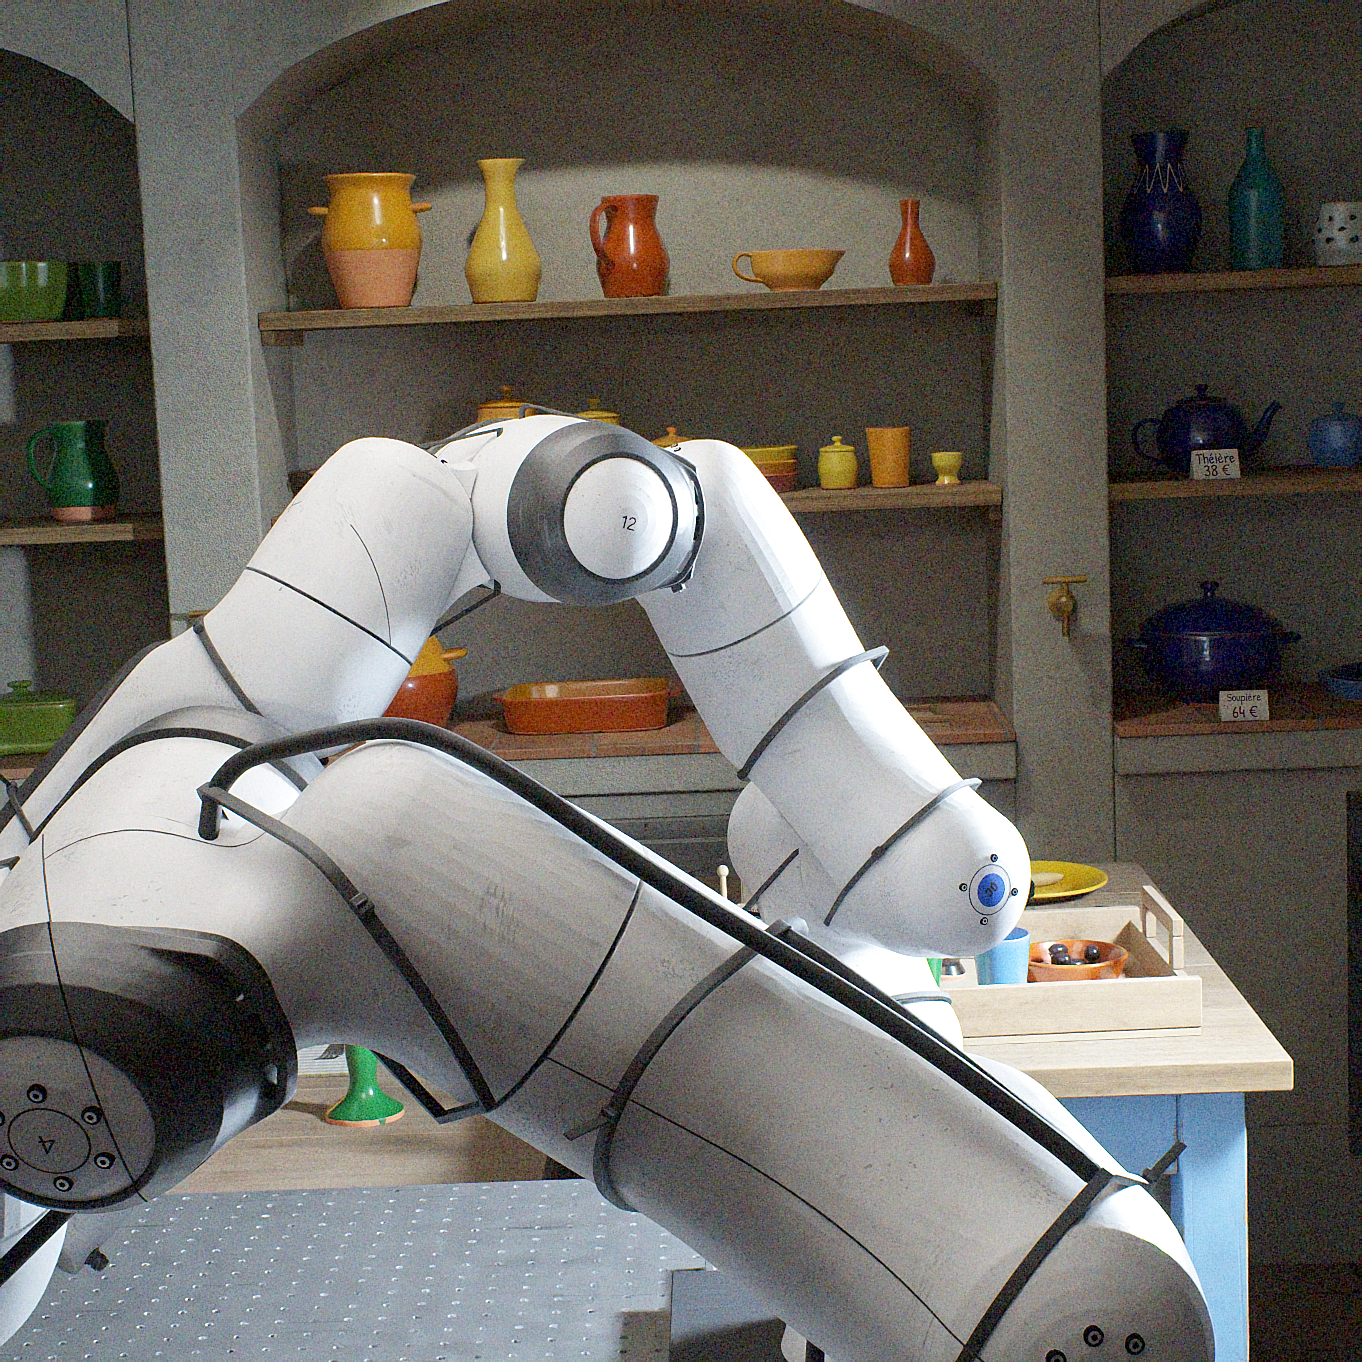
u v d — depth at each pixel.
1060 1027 2.284
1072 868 2.943
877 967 1.627
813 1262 0.832
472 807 0.832
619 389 4.303
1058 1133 0.817
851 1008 0.829
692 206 4.258
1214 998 2.411
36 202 4.280
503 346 4.297
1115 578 4.329
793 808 1.531
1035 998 2.280
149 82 3.876
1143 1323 0.790
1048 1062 2.224
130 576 4.365
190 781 0.889
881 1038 0.856
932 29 3.844
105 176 4.272
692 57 4.224
